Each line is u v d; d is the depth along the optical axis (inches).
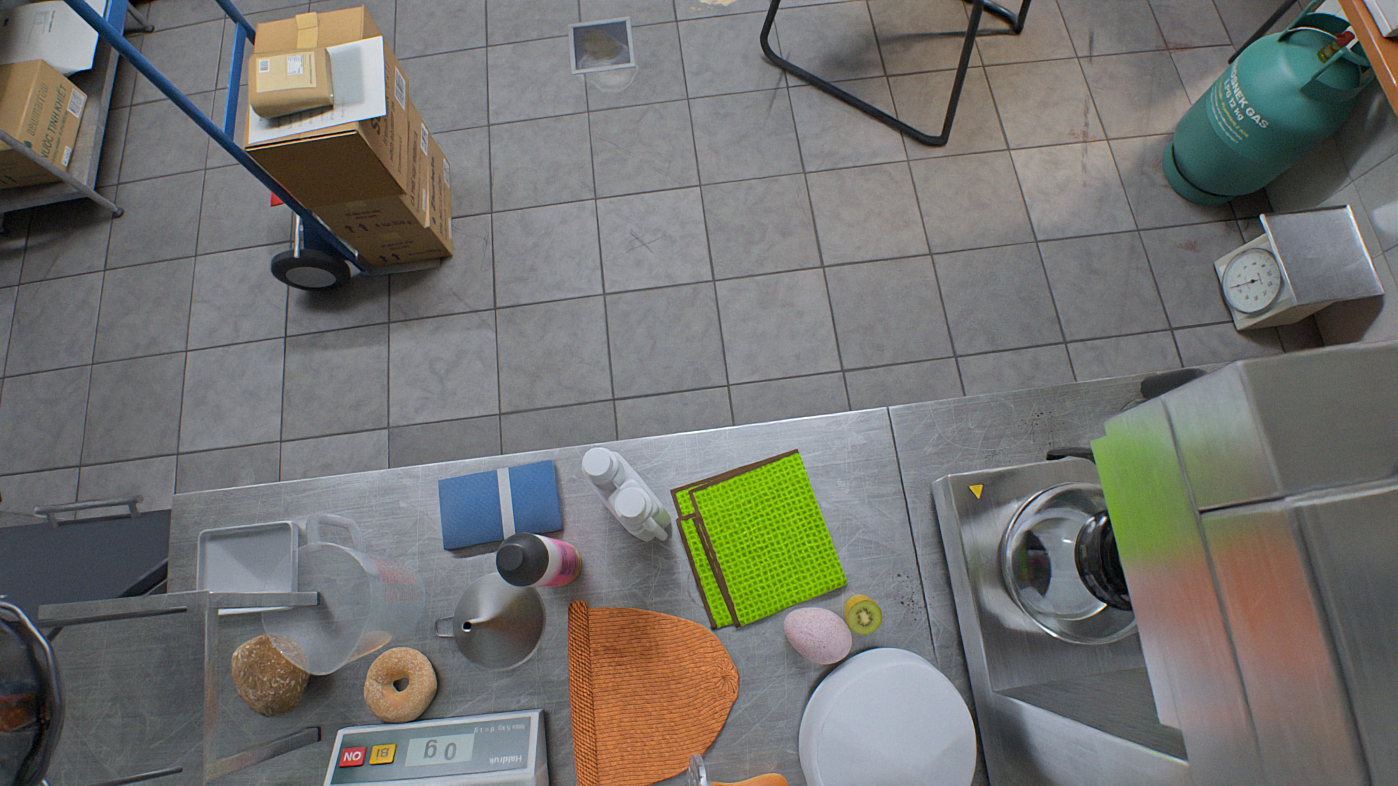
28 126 69.37
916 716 26.35
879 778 25.55
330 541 33.04
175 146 81.34
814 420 33.87
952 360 70.51
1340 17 61.97
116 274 76.81
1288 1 70.14
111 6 41.43
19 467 70.83
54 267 77.47
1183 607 15.11
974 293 72.43
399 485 33.68
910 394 69.73
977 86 79.48
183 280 76.20
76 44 76.46
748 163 77.60
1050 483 29.72
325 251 71.06
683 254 74.81
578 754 29.23
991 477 29.88
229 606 25.96
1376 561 11.42
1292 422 12.38
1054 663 27.72
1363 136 61.74
